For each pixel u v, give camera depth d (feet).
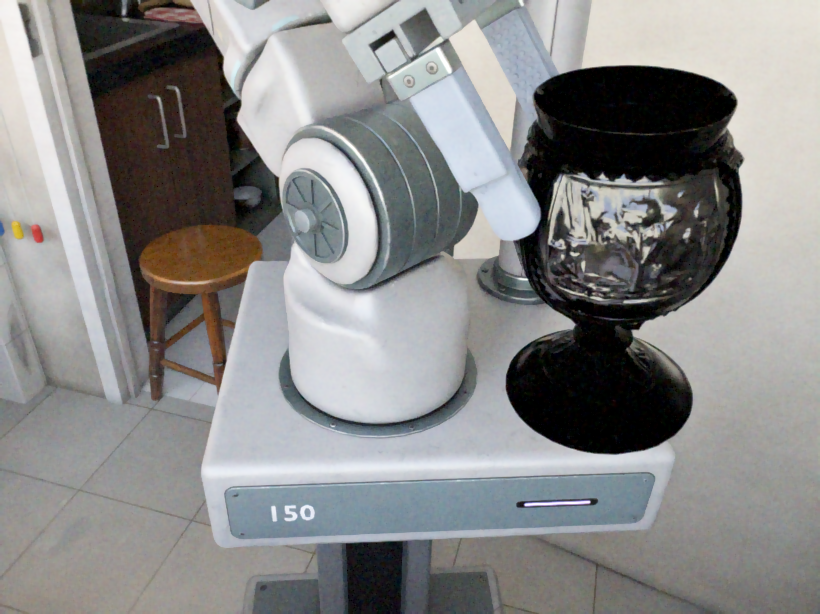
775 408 3.783
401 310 1.653
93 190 5.423
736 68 3.093
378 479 1.660
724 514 4.278
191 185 7.112
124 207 6.144
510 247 2.207
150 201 6.494
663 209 0.904
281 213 9.586
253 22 1.549
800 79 2.998
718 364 3.818
